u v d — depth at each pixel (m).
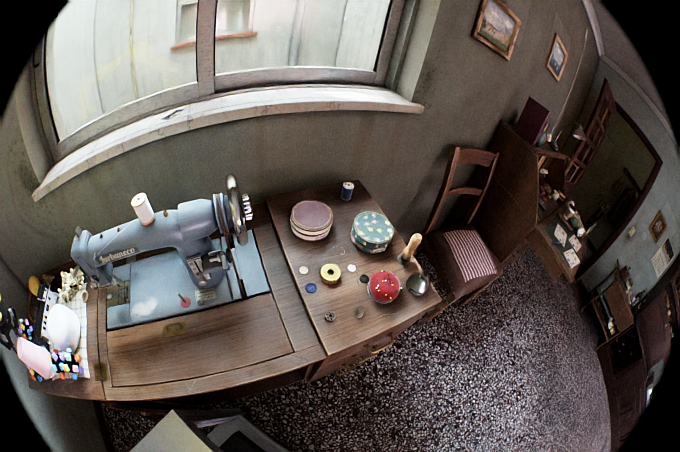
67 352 0.227
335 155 0.727
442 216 1.429
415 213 1.238
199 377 0.366
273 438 0.806
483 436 0.836
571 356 1.157
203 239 0.403
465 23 0.439
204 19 0.311
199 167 0.545
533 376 1.080
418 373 1.115
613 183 1.690
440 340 1.253
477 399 1.008
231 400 0.888
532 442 0.714
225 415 0.586
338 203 0.683
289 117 0.560
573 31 0.378
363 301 0.507
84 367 0.248
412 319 0.557
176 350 0.377
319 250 0.573
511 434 0.807
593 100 0.980
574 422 0.688
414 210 1.209
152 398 0.292
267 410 0.897
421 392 1.044
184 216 0.346
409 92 0.649
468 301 1.449
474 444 0.808
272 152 0.622
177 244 0.360
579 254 0.841
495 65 0.609
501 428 0.853
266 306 0.485
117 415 0.573
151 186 0.500
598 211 2.066
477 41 0.505
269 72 0.544
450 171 0.902
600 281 1.413
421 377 1.100
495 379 1.089
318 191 0.702
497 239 1.122
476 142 0.968
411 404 0.997
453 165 0.887
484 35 0.480
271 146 0.606
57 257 0.385
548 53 0.566
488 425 0.883
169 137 0.437
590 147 1.130
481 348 1.231
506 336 1.294
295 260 0.546
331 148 0.698
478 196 1.125
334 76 0.634
